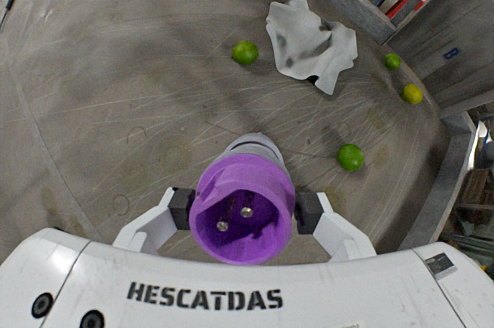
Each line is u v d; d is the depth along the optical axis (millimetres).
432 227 275
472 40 186
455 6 171
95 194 324
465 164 279
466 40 196
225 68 350
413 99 321
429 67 316
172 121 339
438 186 323
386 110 354
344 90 353
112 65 348
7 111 332
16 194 314
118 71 346
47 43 354
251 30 360
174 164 333
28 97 337
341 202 334
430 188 342
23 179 318
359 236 64
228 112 343
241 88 347
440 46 253
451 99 316
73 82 343
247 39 358
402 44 335
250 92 347
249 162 90
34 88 340
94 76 345
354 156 288
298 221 91
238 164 90
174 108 341
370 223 332
